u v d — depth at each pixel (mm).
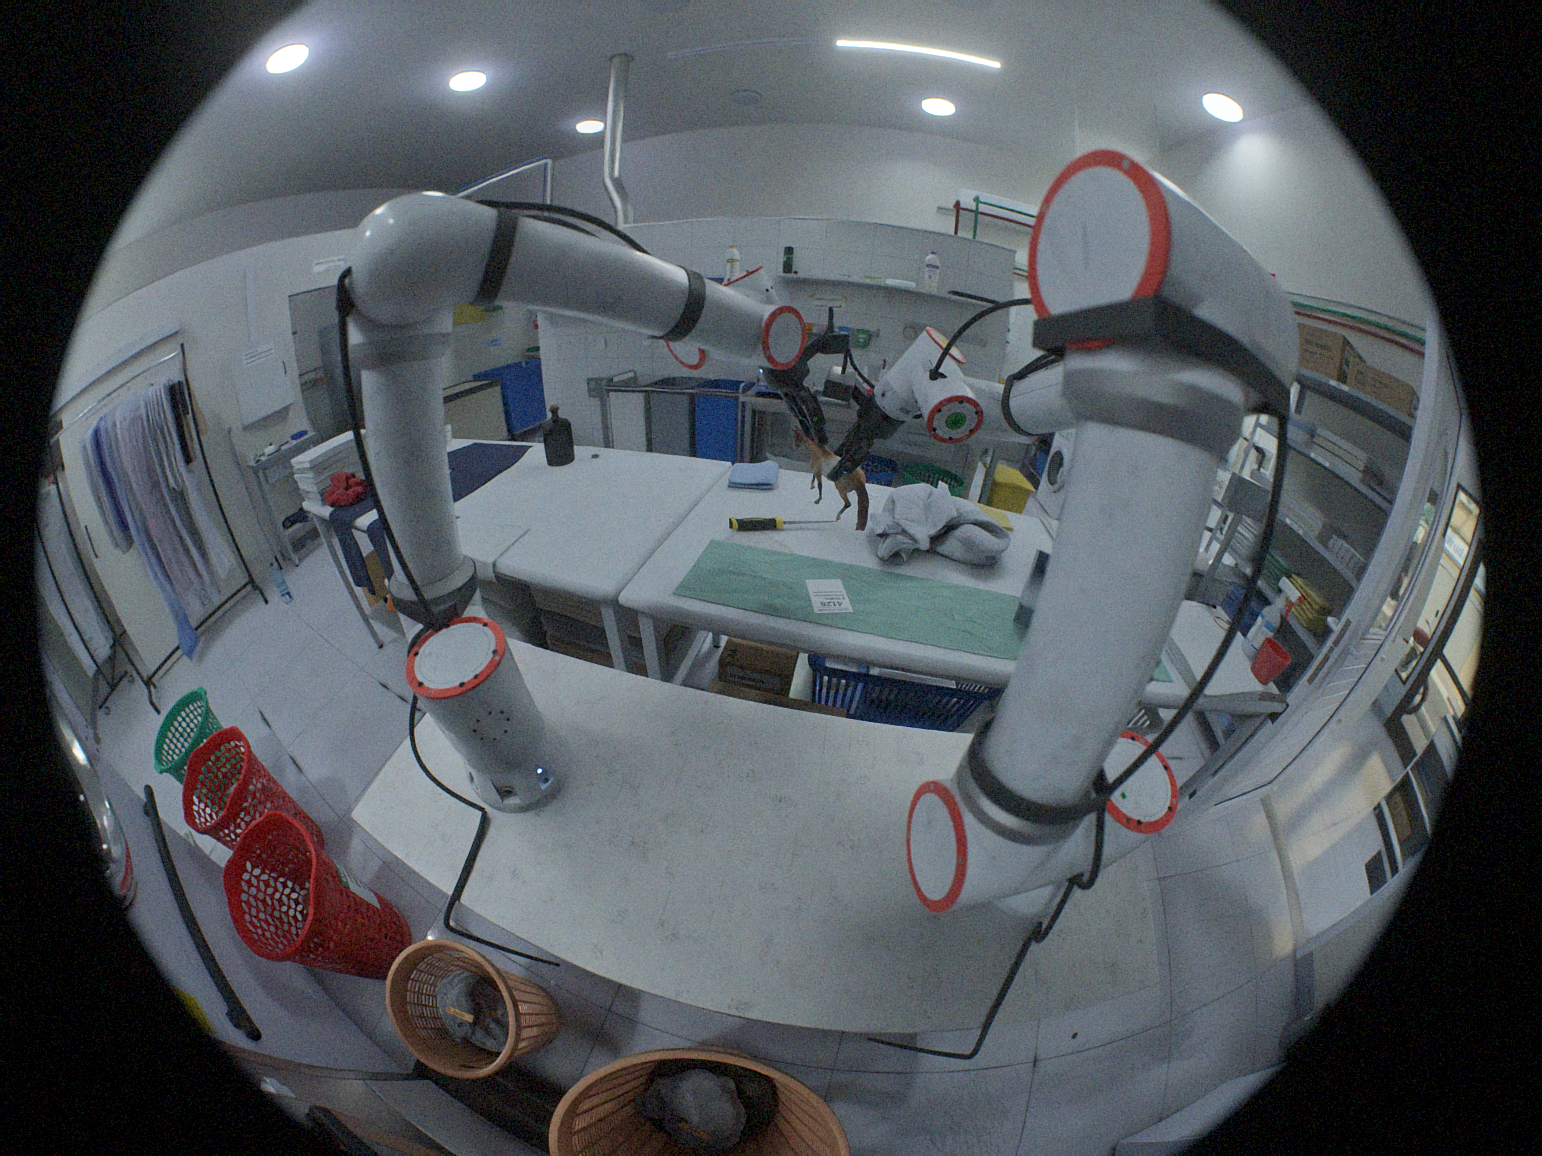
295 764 951
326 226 2198
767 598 805
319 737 1101
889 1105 429
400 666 1533
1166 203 77
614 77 1765
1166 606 155
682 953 305
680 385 2855
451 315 308
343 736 1151
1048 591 213
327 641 1550
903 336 2326
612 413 2678
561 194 4036
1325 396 669
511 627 1349
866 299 2294
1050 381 376
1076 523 188
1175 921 647
